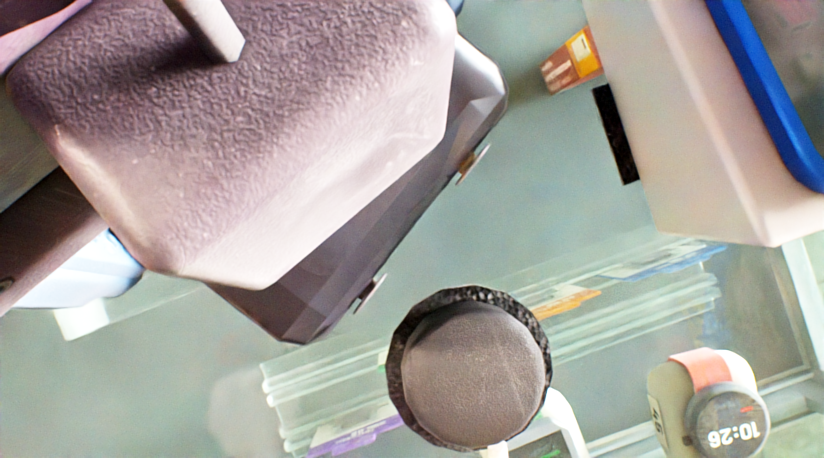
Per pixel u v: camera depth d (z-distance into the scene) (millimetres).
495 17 619
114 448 620
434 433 163
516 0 619
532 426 371
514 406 163
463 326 162
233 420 624
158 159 53
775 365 642
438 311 170
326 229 80
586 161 627
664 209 164
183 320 618
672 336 637
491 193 625
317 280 135
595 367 635
